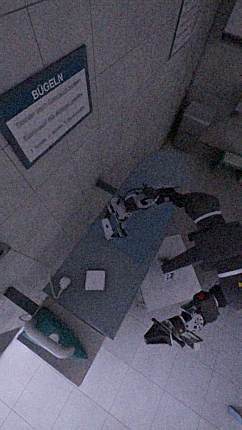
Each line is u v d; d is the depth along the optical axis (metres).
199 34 1.394
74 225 1.084
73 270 0.790
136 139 1.314
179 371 1.373
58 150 0.614
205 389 1.339
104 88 0.669
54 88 0.469
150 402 1.282
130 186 1.011
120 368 1.351
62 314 0.722
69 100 0.536
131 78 0.808
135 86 0.881
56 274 0.777
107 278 0.787
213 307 0.670
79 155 0.746
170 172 1.082
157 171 1.077
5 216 0.550
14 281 0.791
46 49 0.406
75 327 0.707
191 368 1.387
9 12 0.316
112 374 1.332
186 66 1.525
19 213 0.599
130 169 1.591
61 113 0.534
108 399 1.270
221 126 2.225
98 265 0.808
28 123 0.453
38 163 0.562
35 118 0.463
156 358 1.397
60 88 0.486
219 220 0.603
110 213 0.801
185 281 1.218
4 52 0.339
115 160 1.148
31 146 0.497
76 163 0.757
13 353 1.337
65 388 1.277
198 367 1.394
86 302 0.739
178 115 2.393
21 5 0.326
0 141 0.419
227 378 1.379
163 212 0.956
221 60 1.743
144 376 1.342
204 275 1.709
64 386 1.281
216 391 1.339
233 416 1.236
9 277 0.740
